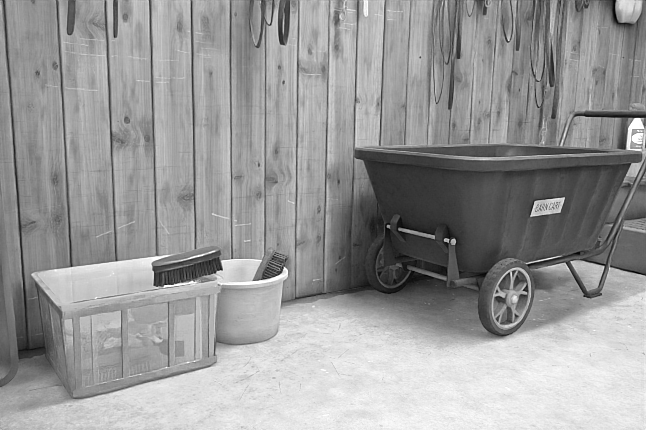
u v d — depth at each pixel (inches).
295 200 84.28
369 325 77.58
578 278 89.68
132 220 71.32
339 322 78.48
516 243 77.00
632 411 56.00
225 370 63.22
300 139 83.12
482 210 70.52
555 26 111.38
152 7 68.83
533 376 63.18
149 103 70.35
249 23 70.48
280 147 81.47
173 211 74.08
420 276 101.32
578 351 70.22
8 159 62.78
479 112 103.11
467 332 75.73
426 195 75.33
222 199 77.67
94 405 55.19
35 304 66.54
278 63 79.32
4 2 60.51
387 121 91.61
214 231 77.73
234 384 60.00
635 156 84.61
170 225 74.13
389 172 79.39
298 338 72.62
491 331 72.89
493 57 103.01
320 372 63.17
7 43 61.20
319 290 89.09
